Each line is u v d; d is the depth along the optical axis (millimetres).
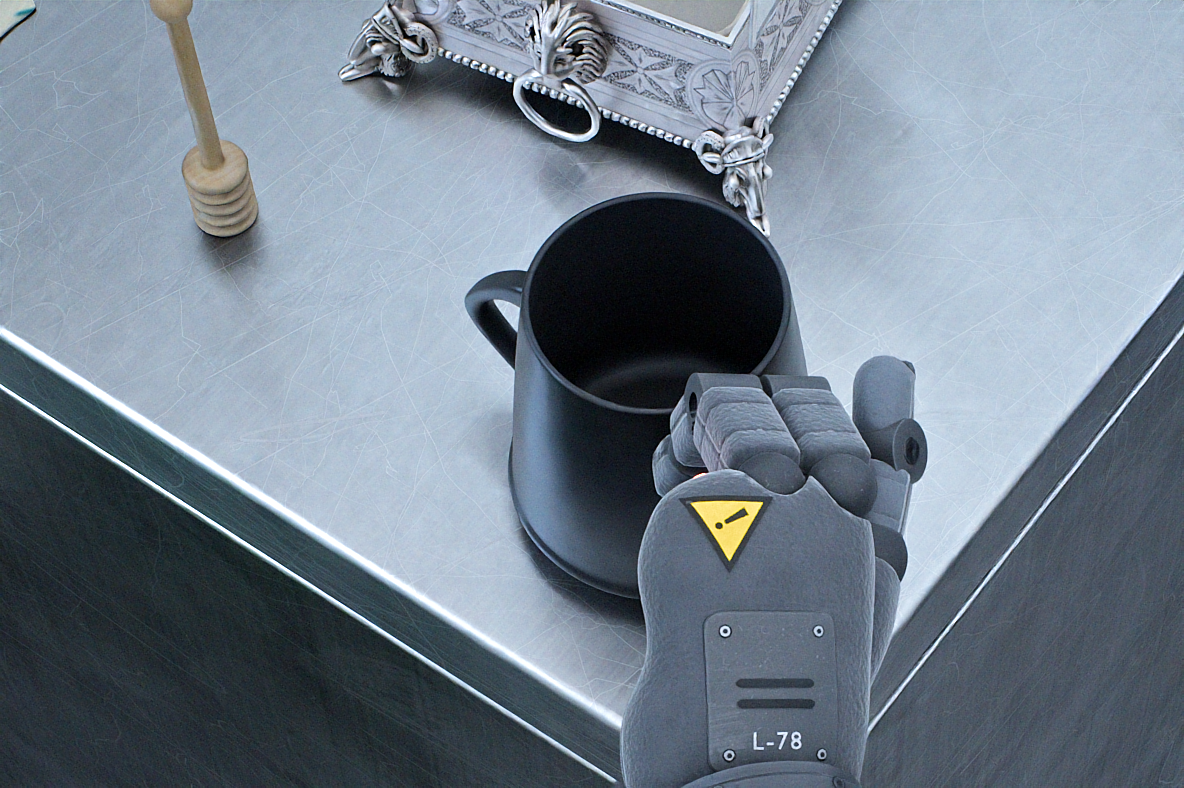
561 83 1041
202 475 1020
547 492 960
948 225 1054
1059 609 1147
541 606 989
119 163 1066
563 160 1066
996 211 1056
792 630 826
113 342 1033
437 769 1096
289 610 1066
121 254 1049
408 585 993
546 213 1056
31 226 1054
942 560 996
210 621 1123
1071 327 1035
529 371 927
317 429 1018
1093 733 1313
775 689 823
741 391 864
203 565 1083
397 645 1030
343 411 1021
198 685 1186
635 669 979
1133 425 1096
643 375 1020
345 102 1077
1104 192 1060
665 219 953
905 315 1038
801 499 834
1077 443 1046
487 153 1067
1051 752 1264
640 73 1039
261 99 1078
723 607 823
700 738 819
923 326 1036
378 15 1061
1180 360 1103
